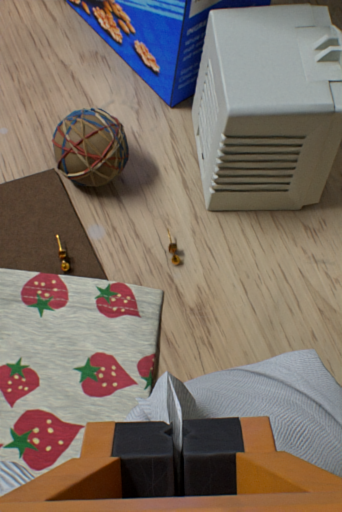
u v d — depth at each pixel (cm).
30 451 56.3
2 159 66.0
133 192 65.7
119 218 64.7
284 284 63.5
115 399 58.2
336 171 68.0
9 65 69.8
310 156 61.7
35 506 14.2
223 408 21.0
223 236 64.7
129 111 68.8
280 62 59.9
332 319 62.6
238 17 61.4
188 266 63.5
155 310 61.5
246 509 13.8
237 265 63.8
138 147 67.4
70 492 16.5
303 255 64.6
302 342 61.6
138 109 69.0
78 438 56.9
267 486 16.9
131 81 70.0
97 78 69.9
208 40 62.4
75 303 60.9
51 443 56.6
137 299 61.6
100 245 63.6
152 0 64.4
